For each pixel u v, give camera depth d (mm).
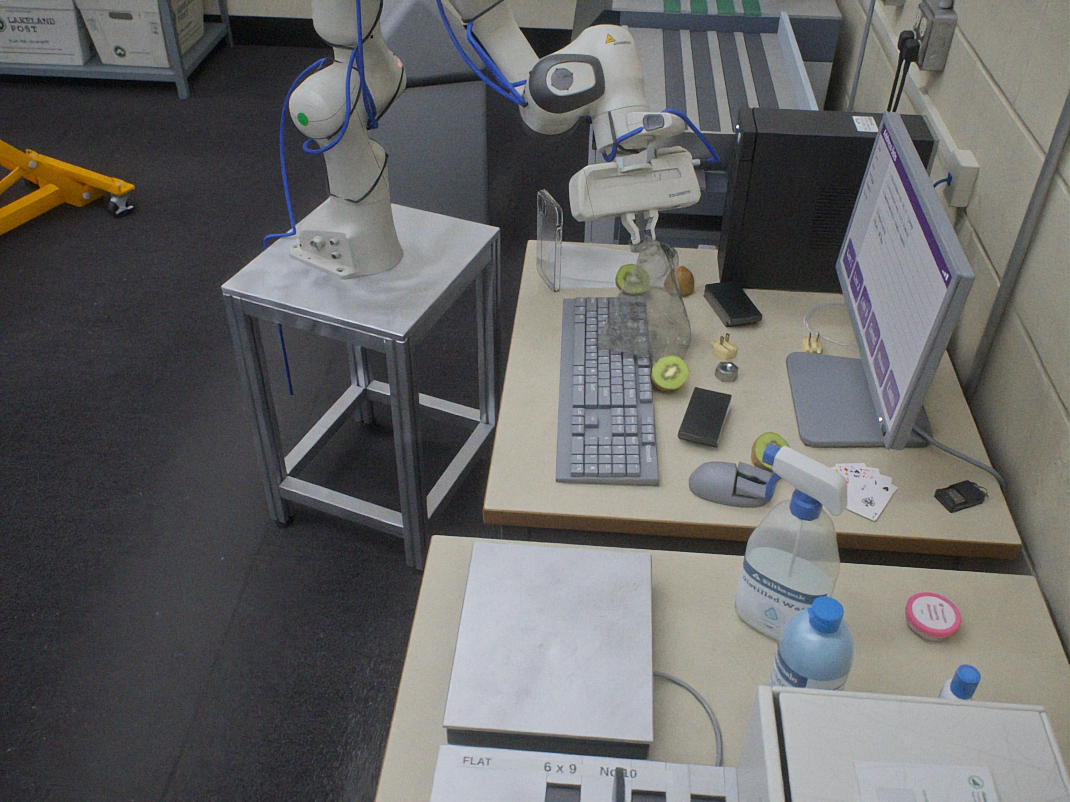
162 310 2995
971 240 1648
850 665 990
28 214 3309
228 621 2122
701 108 2117
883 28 2201
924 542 1326
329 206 1932
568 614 1156
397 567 2242
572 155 3817
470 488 2436
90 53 4216
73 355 2820
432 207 3035
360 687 2002
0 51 4146
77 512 2358
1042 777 809
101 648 2065
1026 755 824
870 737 835
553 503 1361
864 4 2446
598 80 1481
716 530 1342
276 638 2090
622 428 1448
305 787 1837
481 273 2149
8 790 1825
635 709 1061
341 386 2731
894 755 822
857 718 848
